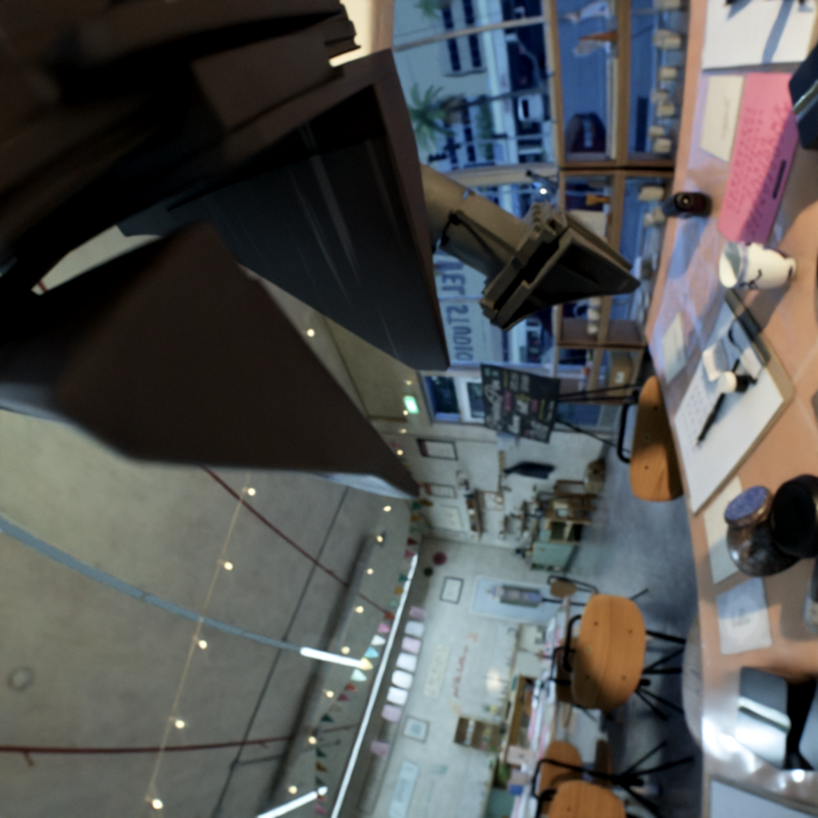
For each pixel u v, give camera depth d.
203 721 2.496
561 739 3.887
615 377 3.203
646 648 2.077
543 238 0.229
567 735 3.633
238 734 2.886
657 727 1.539
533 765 1.636
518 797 1.826
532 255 0.258
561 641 1.705
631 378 3.112
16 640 1.268
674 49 1.271
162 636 2.252
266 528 3.538
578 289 0.264
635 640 0.892
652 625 2.081
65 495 1.666
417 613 5.952
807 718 0.177
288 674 3.799
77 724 1.477
